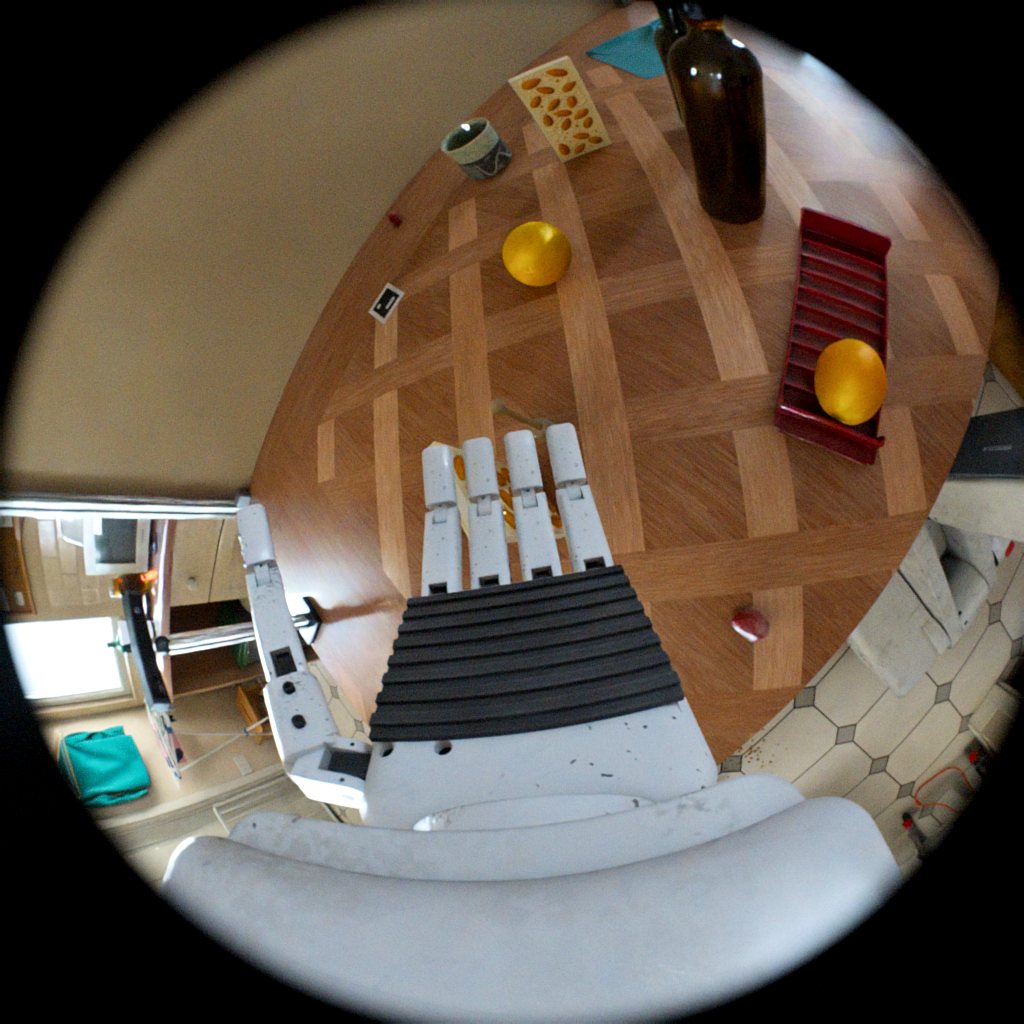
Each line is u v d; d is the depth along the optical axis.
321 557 0.548
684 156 0.307
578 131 0.323
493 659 0.095
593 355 0.362
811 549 0.270
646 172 0.330
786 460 0.282
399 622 0.469
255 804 1.544
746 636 0.276
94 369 0.292
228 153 0.258
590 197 0.362
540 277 0.344
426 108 0.404
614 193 0.349
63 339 0.216
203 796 1.276
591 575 0.121
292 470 0.595
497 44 0.342
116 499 0.420
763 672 0.283
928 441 0.213
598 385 0.360
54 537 0.691
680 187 0.313
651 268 0.334
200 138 0.205
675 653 0.321
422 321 0.466
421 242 0.479
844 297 0.244
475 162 0.387
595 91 0.353
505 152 0.391
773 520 0.287
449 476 0.175
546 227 0.316
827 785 0.758
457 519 0.169
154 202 0.223
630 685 0.078
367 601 0.497
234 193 0.315
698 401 0.318
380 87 0.323
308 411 0.579
